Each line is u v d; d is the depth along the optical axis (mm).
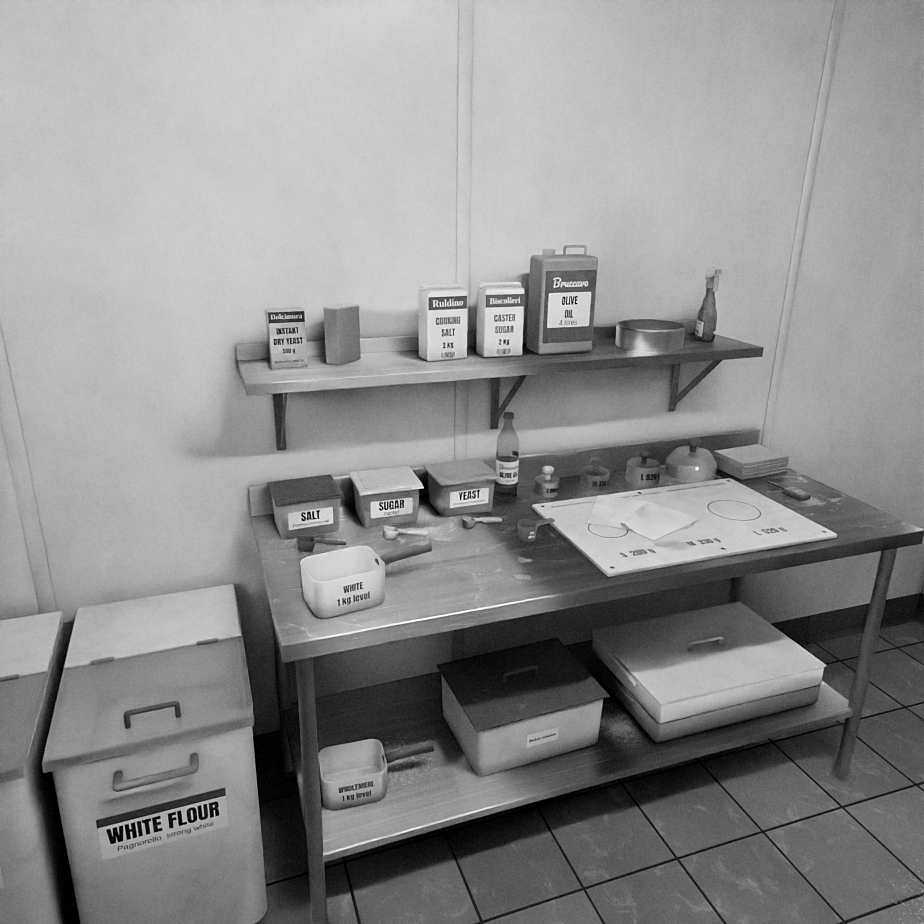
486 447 2404
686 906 2044
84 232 1836
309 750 1735
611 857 2182
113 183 1824
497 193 2150
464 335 2058
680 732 2244
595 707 2172
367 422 2238
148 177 1844
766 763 2547
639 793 2409
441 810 1990
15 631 1971
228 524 2193
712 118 2304
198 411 2061
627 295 2401
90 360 1930
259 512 2192
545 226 2232
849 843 2251
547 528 2137
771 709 2352
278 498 2014
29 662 1846
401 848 2200
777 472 2576
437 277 2169
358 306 2011
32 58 1699
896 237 2695
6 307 1832
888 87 2482
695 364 2578
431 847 2204
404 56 1953
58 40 1704
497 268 2222
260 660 2372
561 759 2170
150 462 2062
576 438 2510
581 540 2040
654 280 2417
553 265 2067
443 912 2013
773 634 2528
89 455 2003
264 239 1977
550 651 2366
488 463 2401
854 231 2624
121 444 2021
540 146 2149
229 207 1925
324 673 2468
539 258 2085
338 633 1625
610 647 2439
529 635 2712
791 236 2542
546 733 2133
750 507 2269
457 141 2065
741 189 2418
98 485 2035
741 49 2265
